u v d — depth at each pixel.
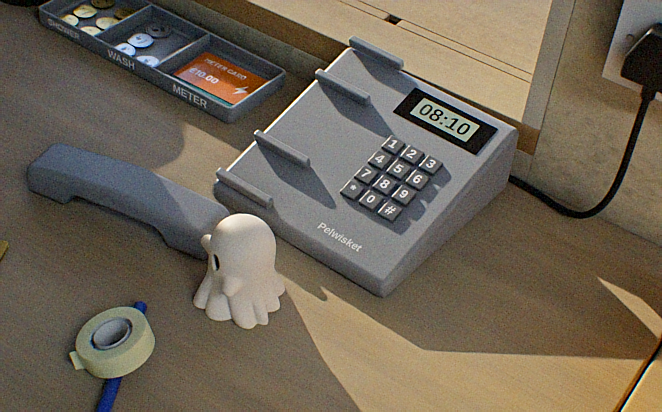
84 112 1.089
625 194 1.016
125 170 0.970
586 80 0.978
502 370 0.891
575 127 1.010
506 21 1.172
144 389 0.843
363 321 0.916
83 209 0.985
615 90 0.967
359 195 0.976
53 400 0.828
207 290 0.900
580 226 1.031
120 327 0.860
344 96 1.046
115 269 0.934
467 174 0.981
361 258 0.939
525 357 0.903
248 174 1.001
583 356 0.910
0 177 1.006
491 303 0.945
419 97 1.037
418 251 0.945
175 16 1.195
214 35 1.174
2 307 0.891
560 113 1.011
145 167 1.036
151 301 0.911
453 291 0.952
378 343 0.900
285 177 0.996
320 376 0.869
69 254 0.942
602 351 0.916
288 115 1.038
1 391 0.829
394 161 0.996
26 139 1.050
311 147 1.014
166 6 1.228
